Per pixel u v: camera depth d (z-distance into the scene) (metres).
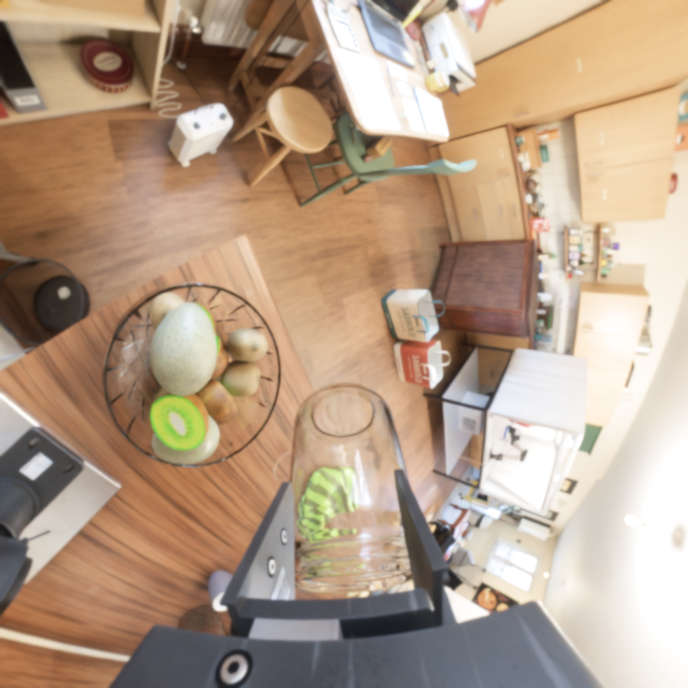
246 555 0.067
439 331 2.712
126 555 0.249
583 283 2.239
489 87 1.506
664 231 1.444
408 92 0.822
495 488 2.649
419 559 0.070
